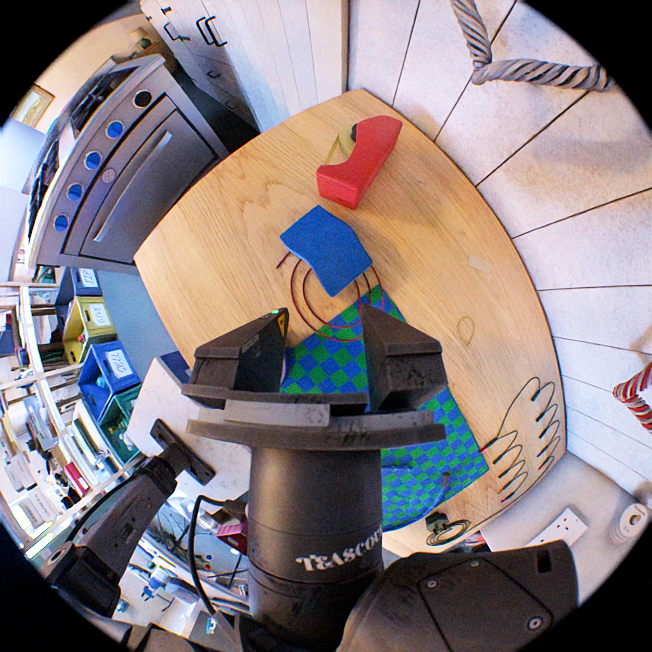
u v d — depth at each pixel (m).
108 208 0.483
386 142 0.188
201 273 0.271
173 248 0.271
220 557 1.319
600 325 0.133
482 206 0.240
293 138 0.247
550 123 0.066
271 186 0.256
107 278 1.080
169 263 0.273
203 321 0.277
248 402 0.071
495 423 0.267
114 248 0.643
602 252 0.094
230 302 0.272
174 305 0.278
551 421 0.260
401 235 0.254
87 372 0.939
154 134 0.419
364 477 0.064
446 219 0.247
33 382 0.454
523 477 0.274
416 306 0.260
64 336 0.869
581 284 0.149
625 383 0.067
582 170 0.067
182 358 0.417
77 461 0.486
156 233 0.270
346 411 0.080
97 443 0.979
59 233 0.316
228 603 0.419
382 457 0.279
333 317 0.267
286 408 0.069
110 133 0.252
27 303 0.477
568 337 0.211
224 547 1.275
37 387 0.437
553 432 0.262
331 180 0.200
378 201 0.251
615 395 0.078
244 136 0.949
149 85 0.222
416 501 0.285
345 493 0.057
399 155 0.242
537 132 0.087
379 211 0.252
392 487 0.284
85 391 0.922
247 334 0.105
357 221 0.255
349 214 0.255
